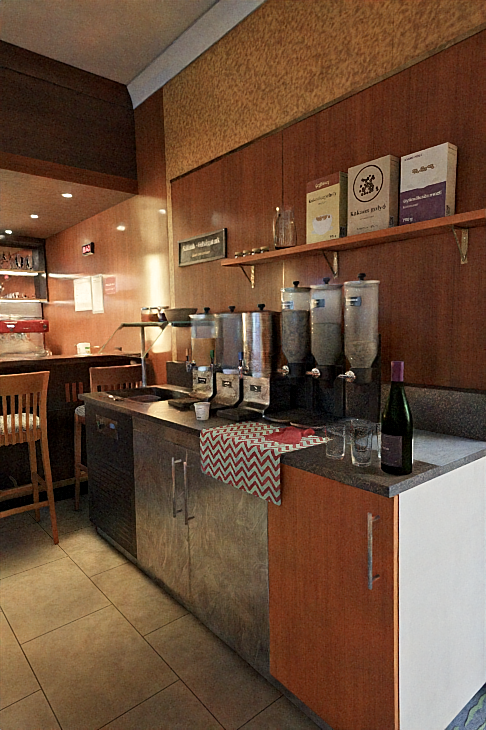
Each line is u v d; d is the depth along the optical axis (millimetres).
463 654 1470
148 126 3319
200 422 1936
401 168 1712
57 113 3123
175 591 2093
